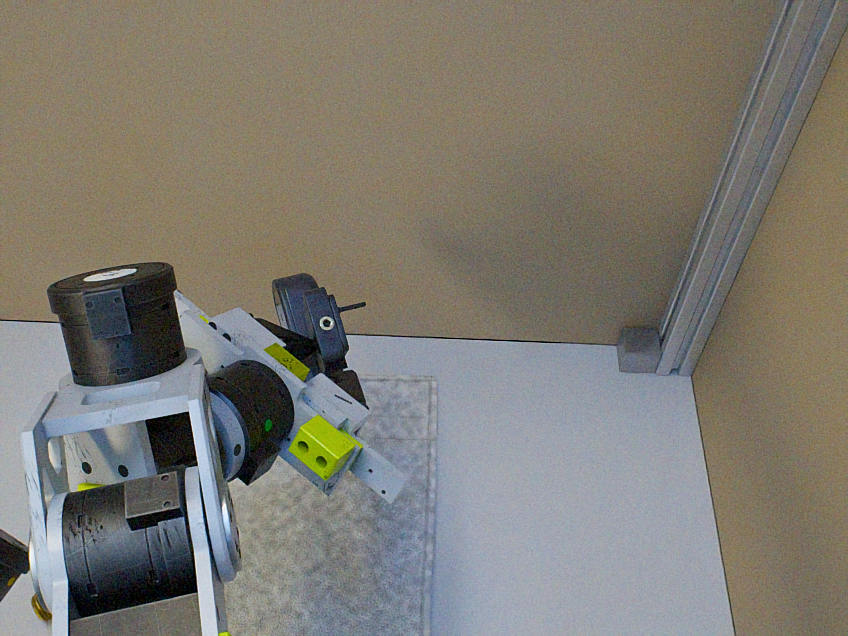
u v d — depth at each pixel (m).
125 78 0.775
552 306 0.996
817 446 0.690
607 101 0.777
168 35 0.739
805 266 0.726
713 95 0.768
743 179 0.787
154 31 0.737
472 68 0.755
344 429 0.576
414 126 0.805
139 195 0.883
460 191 0.865
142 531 0.385
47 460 0.408
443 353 1.034
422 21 0.722
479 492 0.931
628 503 0.927
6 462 0.939
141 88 0.782
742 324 0.865
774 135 0.760
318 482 0.570
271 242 0.930
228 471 0.514
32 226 0.923
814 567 0.687
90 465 0.467
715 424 0.933
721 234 0.842
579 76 0.758
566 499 0.928
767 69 0.714
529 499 0.927
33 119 0.813
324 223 0.906
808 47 0.692
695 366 1.007
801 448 0.719
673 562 0.890
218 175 0.859
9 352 1.022
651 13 0.709
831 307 0.676
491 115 0.793
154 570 0.386
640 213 0.880
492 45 0.737
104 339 0.447
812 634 0.685
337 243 0.928
